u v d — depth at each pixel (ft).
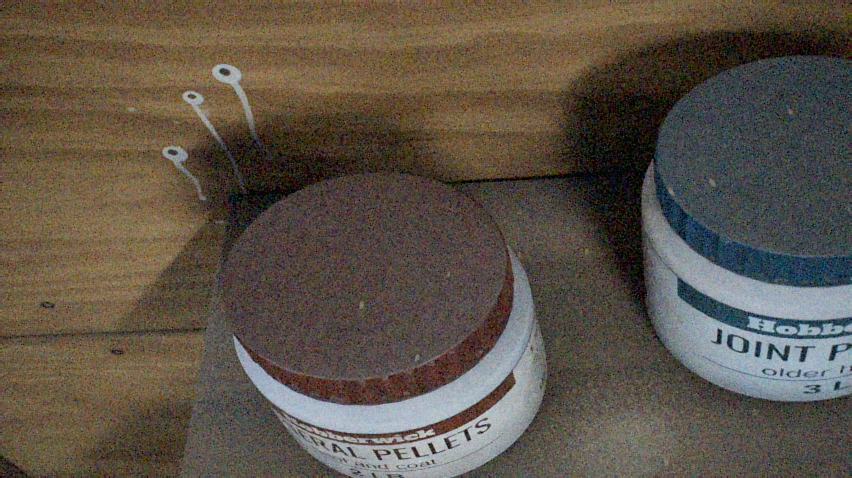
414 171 2.132
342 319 1.554
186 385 3.015
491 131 2.019
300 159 2.110
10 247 2.419
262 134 2.047
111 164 2.142
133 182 2.192
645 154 2.064
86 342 2.808
